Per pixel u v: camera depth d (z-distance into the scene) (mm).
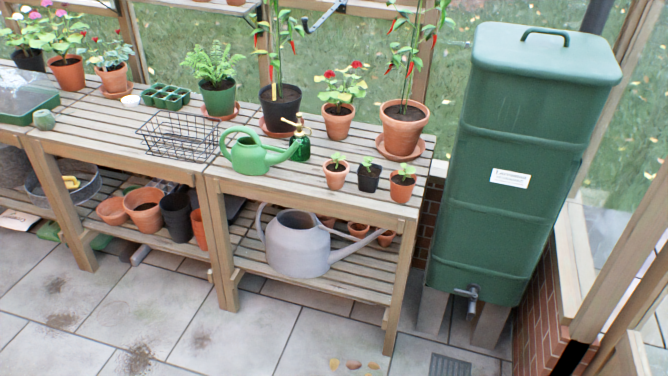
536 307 1794
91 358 1931
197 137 1814
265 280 2290
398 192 1503
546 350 1562
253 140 1572
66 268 2308
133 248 2348
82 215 2222
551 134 1307
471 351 2013
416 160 1735
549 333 1568
